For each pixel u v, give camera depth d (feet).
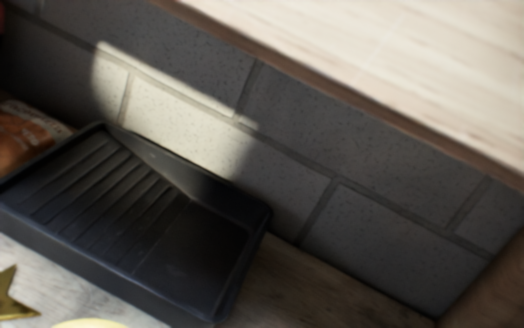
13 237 1.984
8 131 2.367
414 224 2.530
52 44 2.726
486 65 0.352
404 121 0.455
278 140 2.556
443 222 2.475
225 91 2.525
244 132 2.598
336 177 2.548
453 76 0.363
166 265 2.217
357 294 2.586
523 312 2.215
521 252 2.174
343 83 0.391
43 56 2.781
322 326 2.295
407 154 2.375
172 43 2.498
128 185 2.465
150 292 1.836
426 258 2.596
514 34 0.338
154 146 2.640
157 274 2.154
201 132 2.681
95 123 2.603
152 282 2.106
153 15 2.462
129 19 2.513
